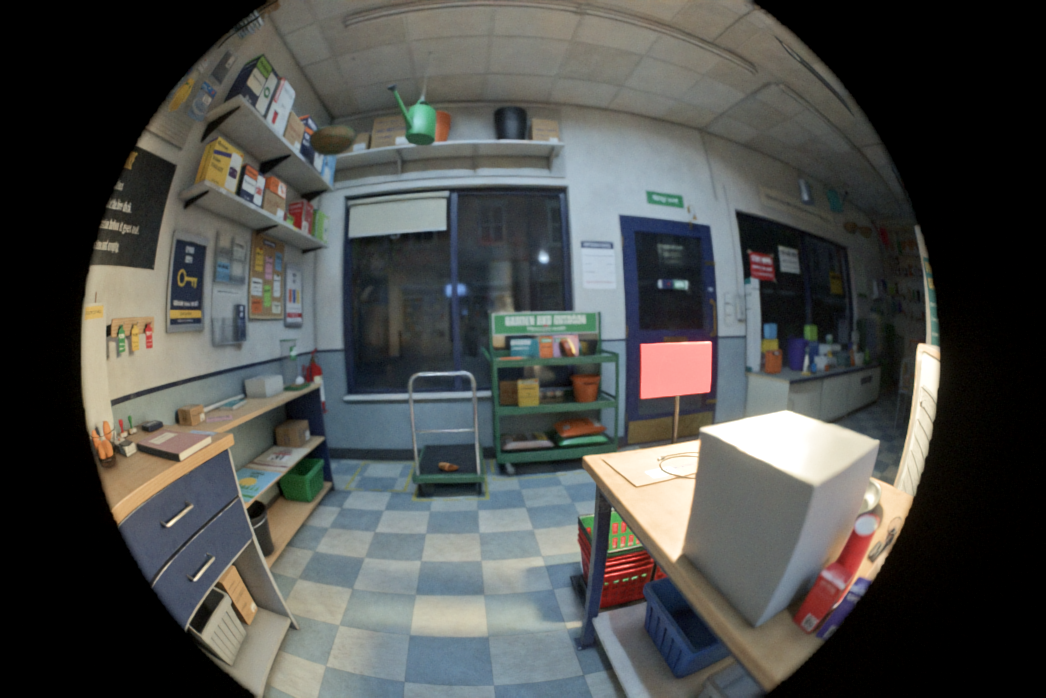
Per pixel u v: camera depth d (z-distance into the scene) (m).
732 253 3.440
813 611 0.201
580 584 1.426
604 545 1.019
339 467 3.014
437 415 3.279
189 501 0.618
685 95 2.628
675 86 2.509
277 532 1.664
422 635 1.134
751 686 0.371
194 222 1.224
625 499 0.769
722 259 3.432
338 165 2.900
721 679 0.452
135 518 0.309
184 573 0.441
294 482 2.082
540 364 2.843
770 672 0.149
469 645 1.094
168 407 1.075
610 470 0.947
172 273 1.091
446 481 2.505
